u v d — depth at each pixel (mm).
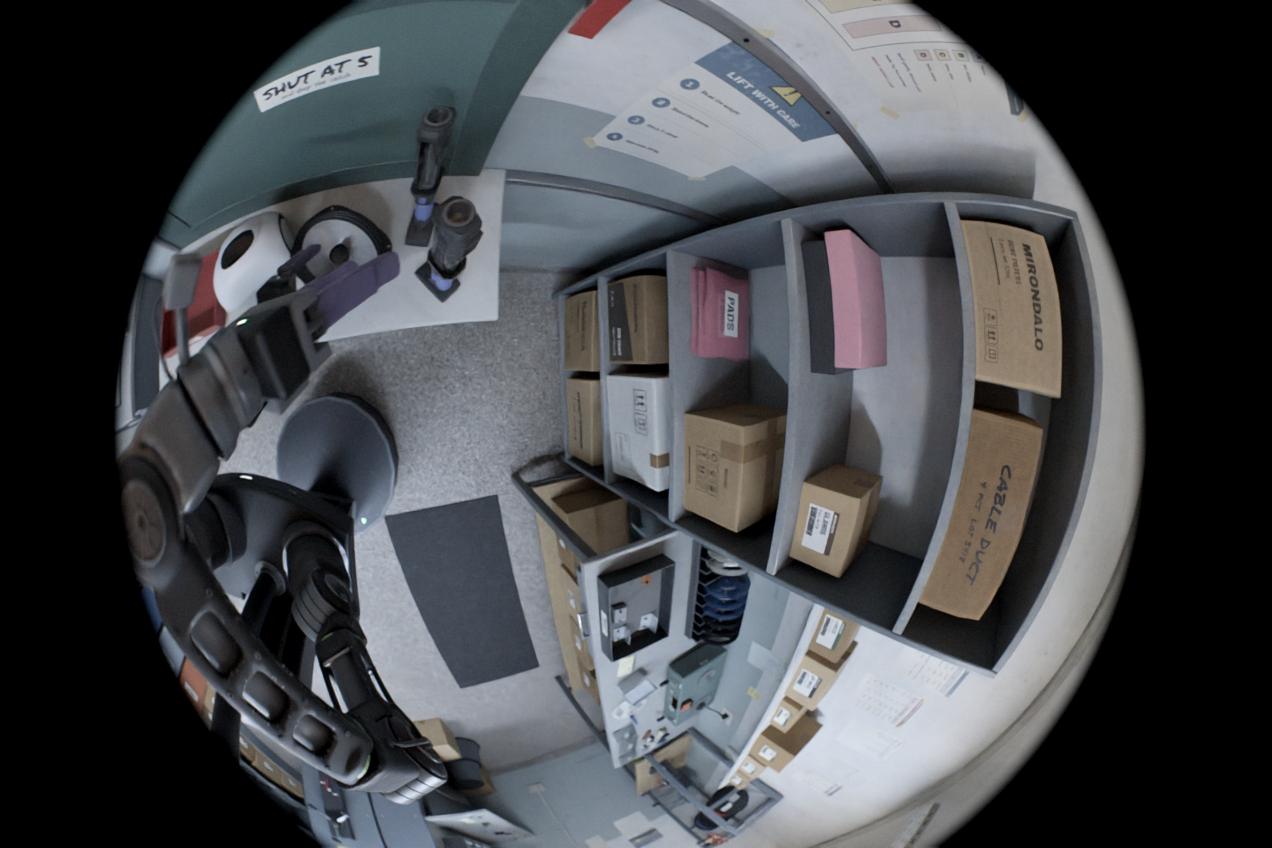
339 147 232
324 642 245
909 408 667
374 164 332
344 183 339
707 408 1015
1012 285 219
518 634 1804
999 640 247
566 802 1580
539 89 298
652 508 1131
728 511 880
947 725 383
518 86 261
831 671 675
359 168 319
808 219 526
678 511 1032
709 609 1139
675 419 956
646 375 1163
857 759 663
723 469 872
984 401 470
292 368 110
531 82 277
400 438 1305
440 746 1270
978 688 343
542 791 1675
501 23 125
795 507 703
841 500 616
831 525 639
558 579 1688
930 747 395
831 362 588
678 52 225
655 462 1102
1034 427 230
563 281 1608
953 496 360
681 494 1024
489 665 1713
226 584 253
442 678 1532
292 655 279
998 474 298
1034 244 144
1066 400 196
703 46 205
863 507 608
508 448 1620
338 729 89
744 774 977
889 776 483
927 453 632
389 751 125
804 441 668
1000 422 293
